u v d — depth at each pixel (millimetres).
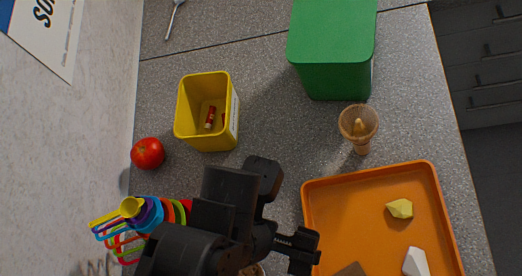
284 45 932
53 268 673
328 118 840
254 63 933
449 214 718
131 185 891
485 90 1298
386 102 823
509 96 1337
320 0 765
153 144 853
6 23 653
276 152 839
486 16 1000
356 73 740
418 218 726
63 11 790
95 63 867
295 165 819
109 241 822
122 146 917
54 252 680
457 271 671
